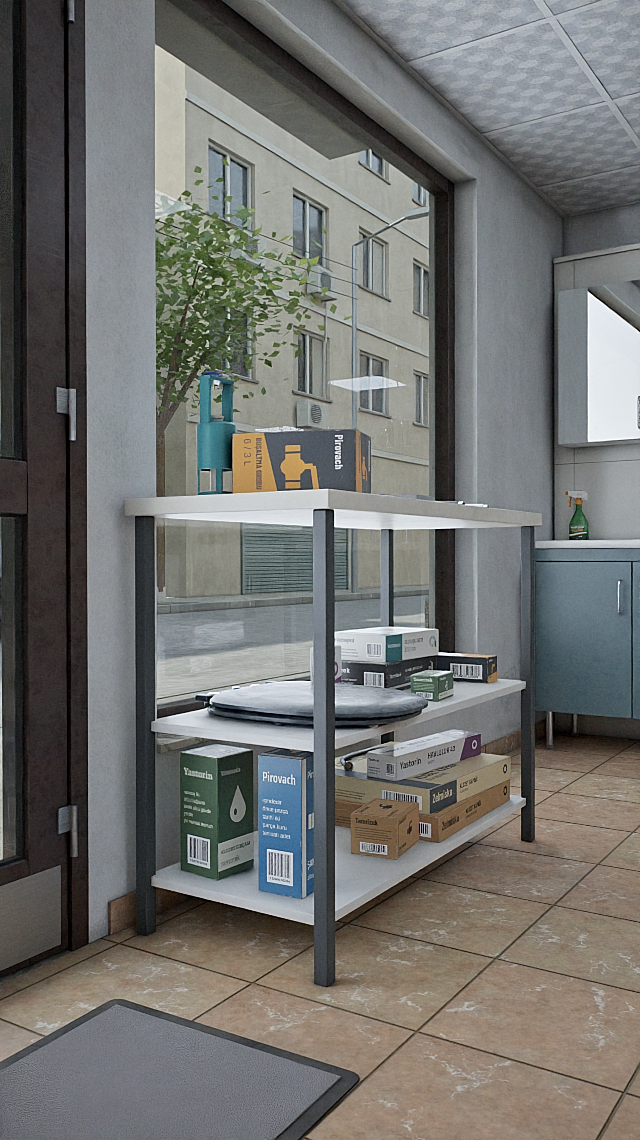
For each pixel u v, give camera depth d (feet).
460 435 11.782
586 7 8.925
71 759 6.137
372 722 6.120
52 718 6.026
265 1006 5.390
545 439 13.746
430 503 6.660
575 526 13.490
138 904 6.429
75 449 6.159
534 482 13.365
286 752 6.195
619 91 10.552
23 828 5.890
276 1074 4.642
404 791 7.346
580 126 11.395
